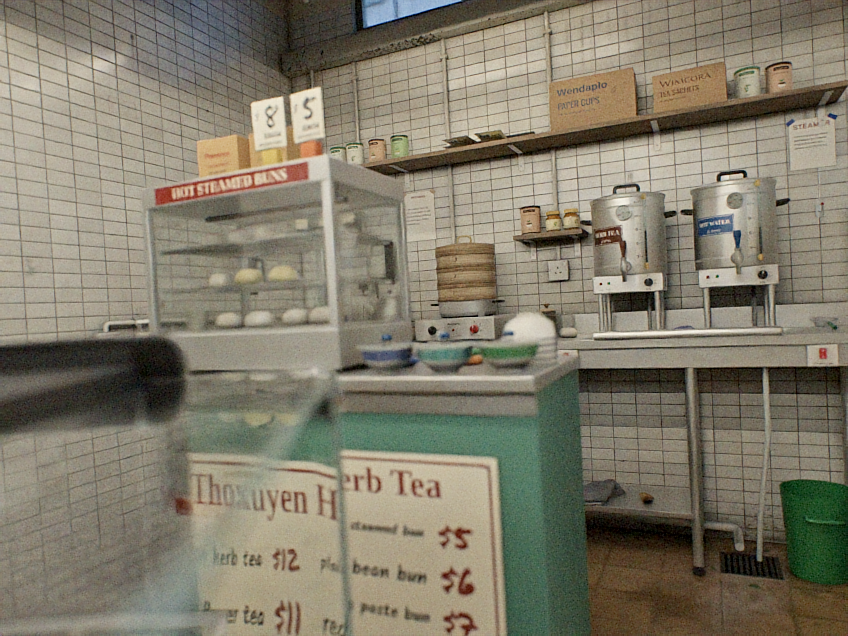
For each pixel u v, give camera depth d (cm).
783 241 236.9
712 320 247.0
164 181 248.3
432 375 118.1
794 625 182.3
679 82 232.6
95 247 218.9
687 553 237.1
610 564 231.1
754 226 214.7
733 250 216.7
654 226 231.8
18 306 193.5
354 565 126.6
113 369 69.0
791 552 214.6
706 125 246.4
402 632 122.5
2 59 192.1
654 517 256.4
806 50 231.1
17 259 193.8
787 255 236.6
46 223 202.9
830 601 195.0
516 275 281.9
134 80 237.1
